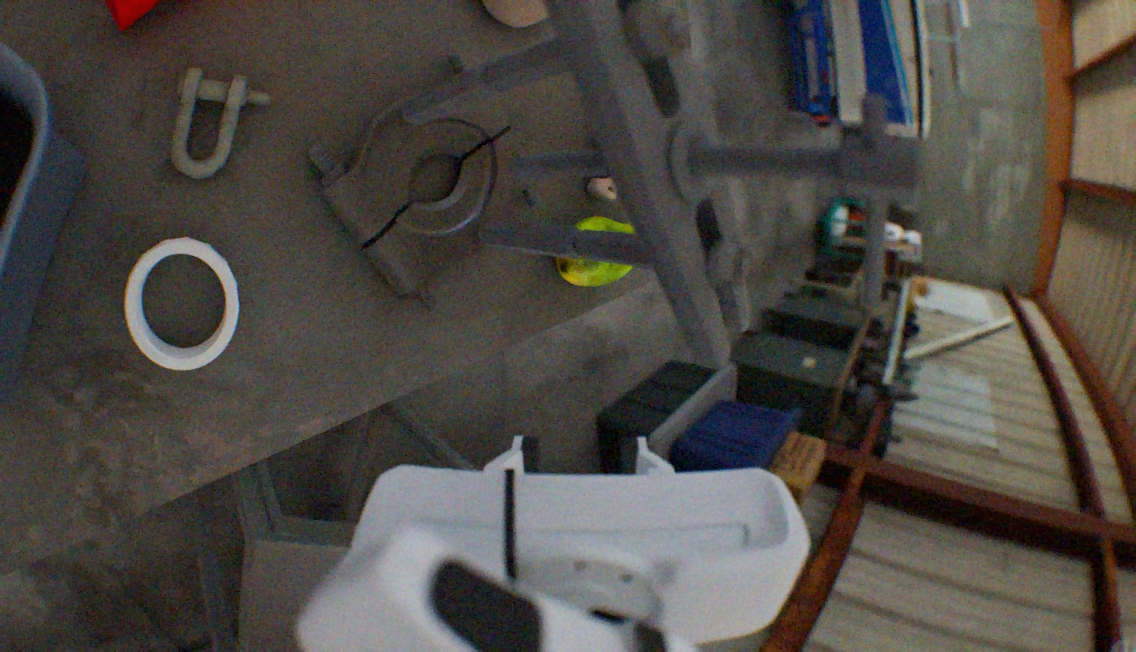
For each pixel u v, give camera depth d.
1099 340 2.132
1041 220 3.732
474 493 0.180
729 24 2.293
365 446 1.029
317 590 0.081
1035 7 2.571
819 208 4.498
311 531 0.344
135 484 0.178
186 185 0.194
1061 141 3.110
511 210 0.374
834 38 2.269
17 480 0.087
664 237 0.177
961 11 3.505
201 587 0.742
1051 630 0.719
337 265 0.294
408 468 0.193
